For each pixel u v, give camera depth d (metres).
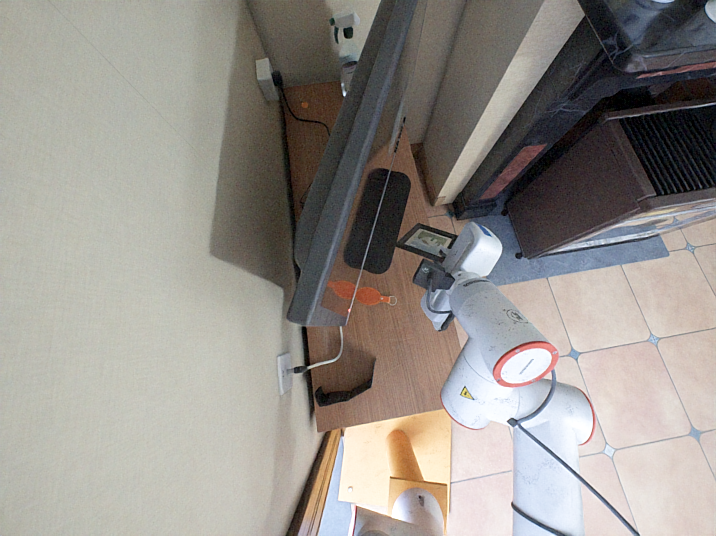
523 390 0.353
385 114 0.394
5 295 0.147
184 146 0.342
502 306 0.338
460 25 0.933
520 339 0.290
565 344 1.353
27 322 0.154
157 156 0.288
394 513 0.737
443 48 1.022
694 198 0.764
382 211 0.863
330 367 0.750
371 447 1.220
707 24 0.477
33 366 0.154
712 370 1.318
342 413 0.718
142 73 0.286
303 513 0.508
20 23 0.176
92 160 0.212
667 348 1.346
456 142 1.112
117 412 0.199
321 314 0.309
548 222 1.172
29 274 0.159
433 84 1.174
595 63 0.633
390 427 1.241
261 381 0.458
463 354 0.363
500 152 1.028
